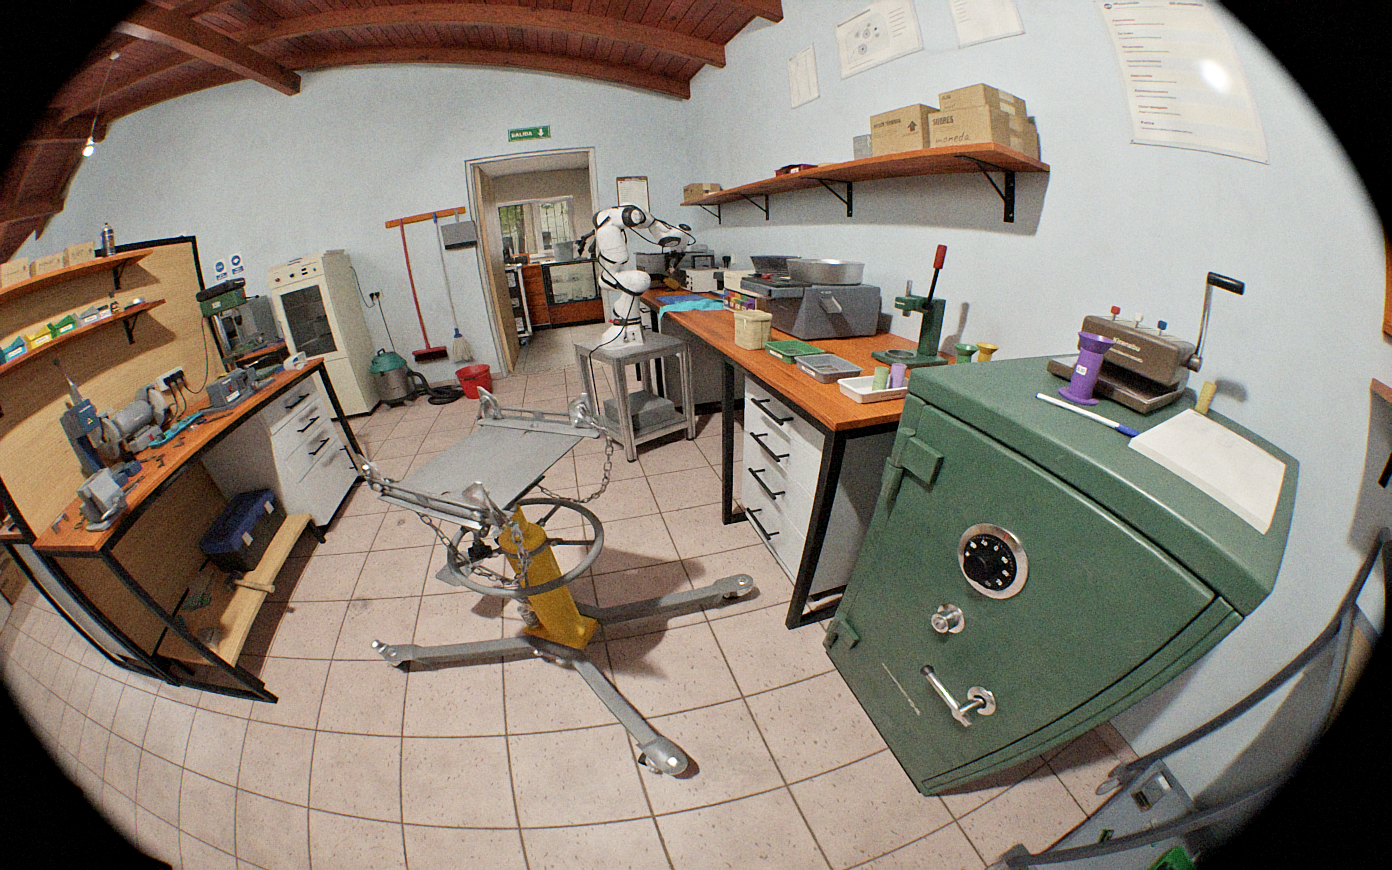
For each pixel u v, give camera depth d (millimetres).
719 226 2542
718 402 2690
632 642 1104
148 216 1470
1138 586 246
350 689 843
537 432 841
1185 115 204
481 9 1180
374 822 455
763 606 1211
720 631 1132
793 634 1100
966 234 910
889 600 687
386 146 2130
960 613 505
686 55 1659
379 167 2207
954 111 588
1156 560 230
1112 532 284
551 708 887
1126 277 531
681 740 803
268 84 1208
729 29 1422
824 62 1067
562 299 5095
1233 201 223
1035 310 788
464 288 2913
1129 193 438
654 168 2769
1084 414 396
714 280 2228
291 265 2025
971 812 472
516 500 748
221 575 988
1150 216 418
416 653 928
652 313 2129
